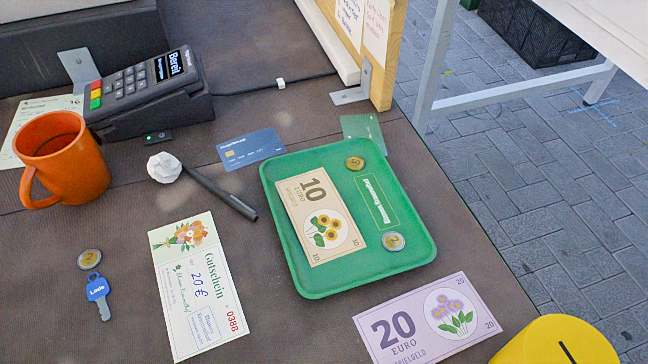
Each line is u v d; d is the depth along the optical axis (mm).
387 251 454
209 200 507
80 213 495
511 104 1962
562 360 295
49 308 418
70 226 483
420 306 416
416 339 395
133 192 515
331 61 681
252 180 527
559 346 302
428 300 420
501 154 1754
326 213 481
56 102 625
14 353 389
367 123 592
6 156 553
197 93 562
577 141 1802
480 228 480
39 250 462
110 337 400
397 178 528
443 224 484
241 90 631
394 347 392
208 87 612
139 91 541
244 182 525
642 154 1753
